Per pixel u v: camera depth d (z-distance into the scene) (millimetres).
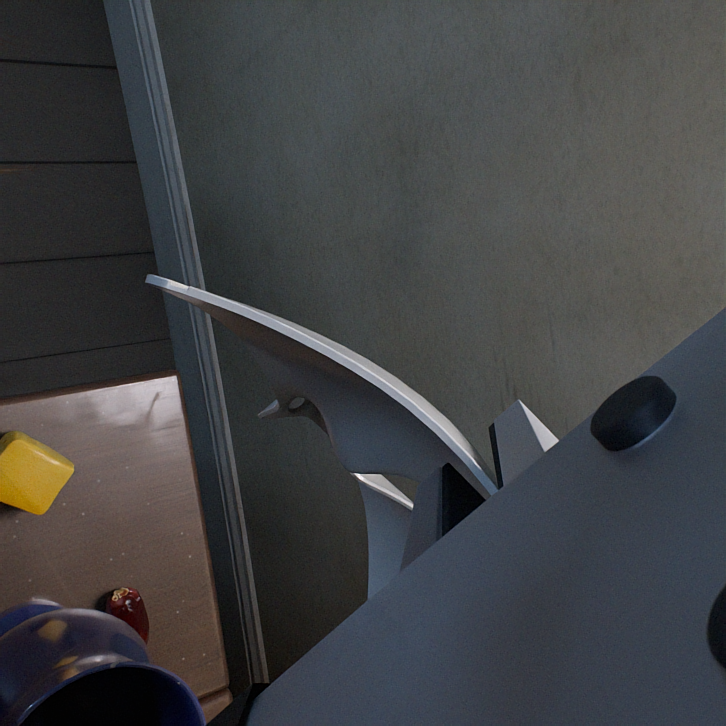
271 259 947
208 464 1227
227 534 1207
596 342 544
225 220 1041
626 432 54
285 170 878
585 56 515
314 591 1008
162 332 1266
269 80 872
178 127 1117
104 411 480
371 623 66
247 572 1181
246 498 1155
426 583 63
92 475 477
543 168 558
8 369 1155
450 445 133
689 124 463
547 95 545
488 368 643
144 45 1129
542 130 553
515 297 603
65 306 1194
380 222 739
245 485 1150
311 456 950
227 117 978
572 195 540
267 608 1156
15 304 1160
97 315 1216
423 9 638
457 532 66
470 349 659
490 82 588
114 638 368
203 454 1238
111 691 422
